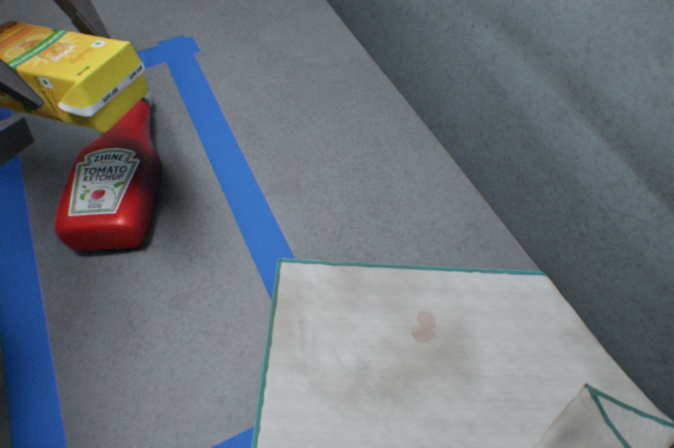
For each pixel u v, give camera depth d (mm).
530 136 518
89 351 387
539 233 570
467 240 451
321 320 404
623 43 373
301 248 443
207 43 604
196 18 632
